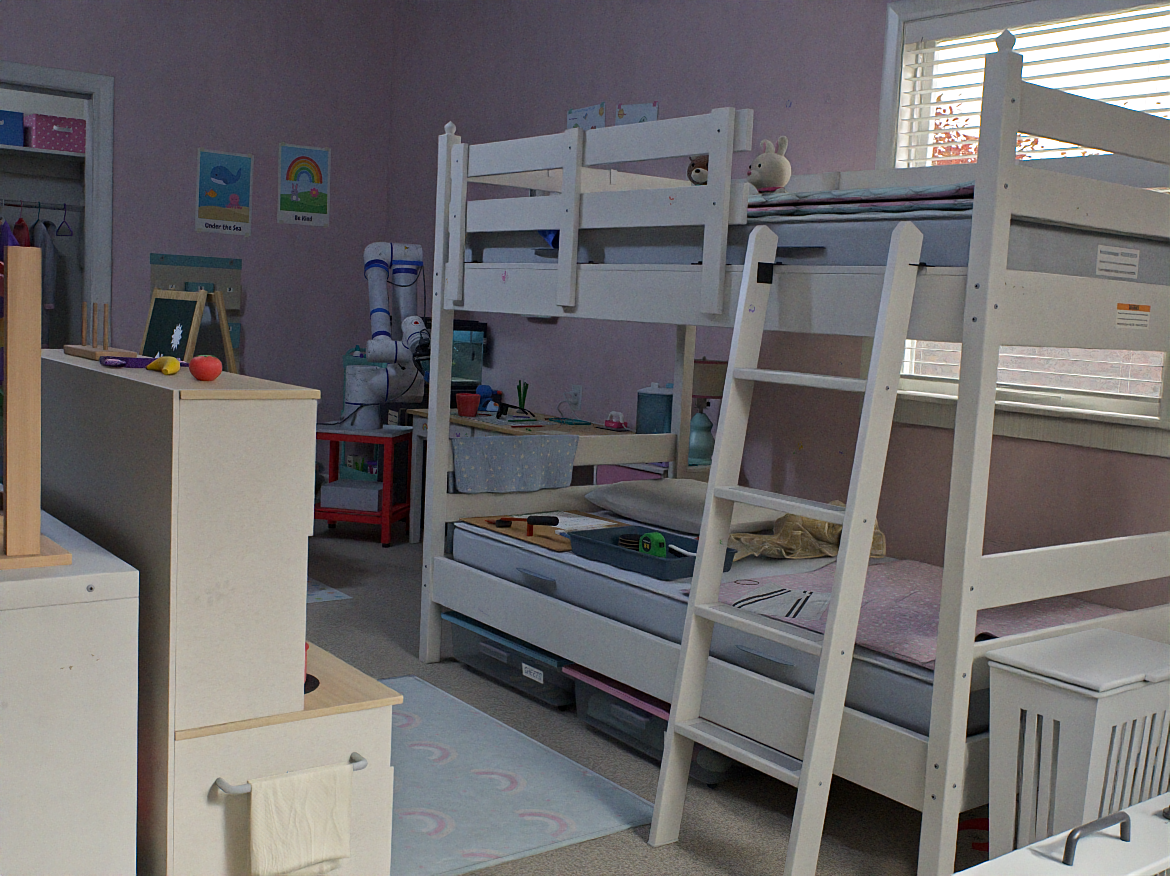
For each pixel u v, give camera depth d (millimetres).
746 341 2636
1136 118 2492
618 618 3217
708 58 4904
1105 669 2228
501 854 2562
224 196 6468
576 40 5586
